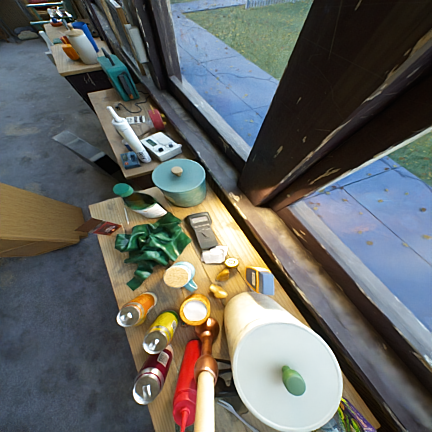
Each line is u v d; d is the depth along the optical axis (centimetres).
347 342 35.5
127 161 65.7
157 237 47.1
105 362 101.7
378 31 11.8
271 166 31.7
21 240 87.1
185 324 42.3
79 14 308.6
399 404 31.3
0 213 83.3
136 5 51.4
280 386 24.2
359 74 13.8
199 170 45.8
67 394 95.4
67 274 124.6
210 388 23.4
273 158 29.9
